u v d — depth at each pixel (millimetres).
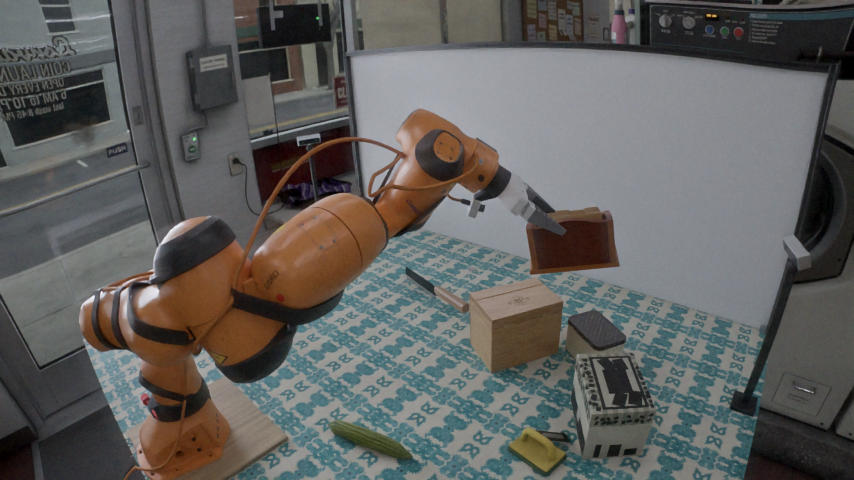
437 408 947
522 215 795
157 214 2124
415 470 797
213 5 1922
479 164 789
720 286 1117
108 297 629
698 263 1145
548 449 765
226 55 1987
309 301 495
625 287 1334
